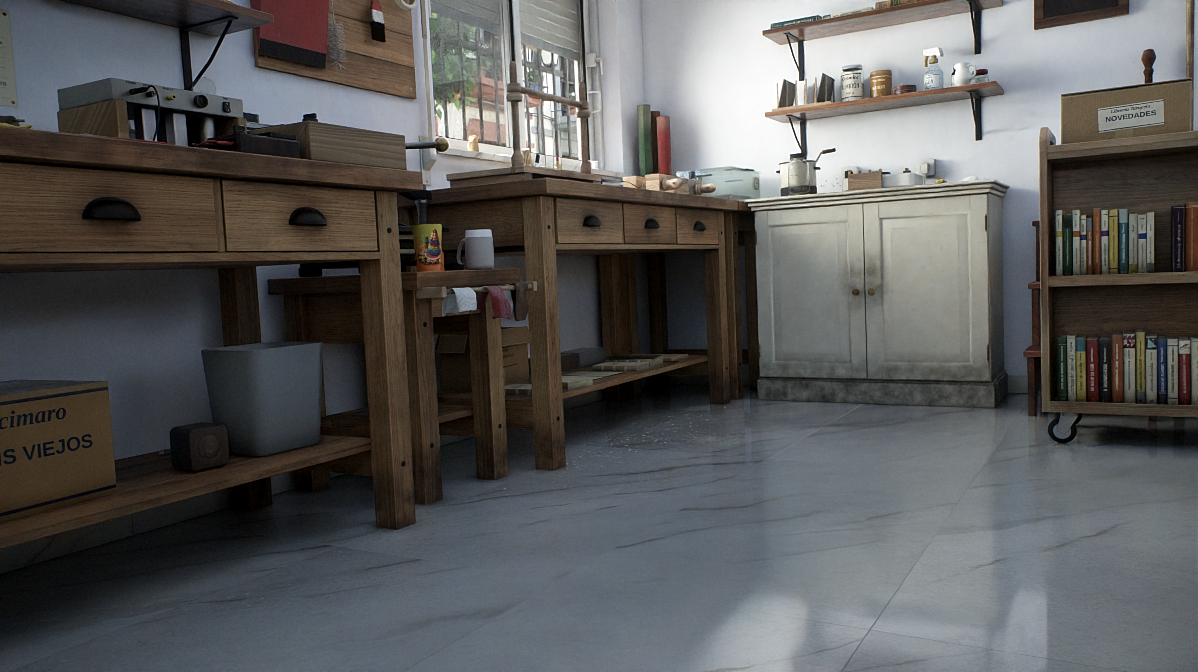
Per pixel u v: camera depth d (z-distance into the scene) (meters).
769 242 3.959
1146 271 2.718
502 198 2.797
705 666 1.382
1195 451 2.680
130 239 1.624
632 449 3.063
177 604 1.765
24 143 1.429
